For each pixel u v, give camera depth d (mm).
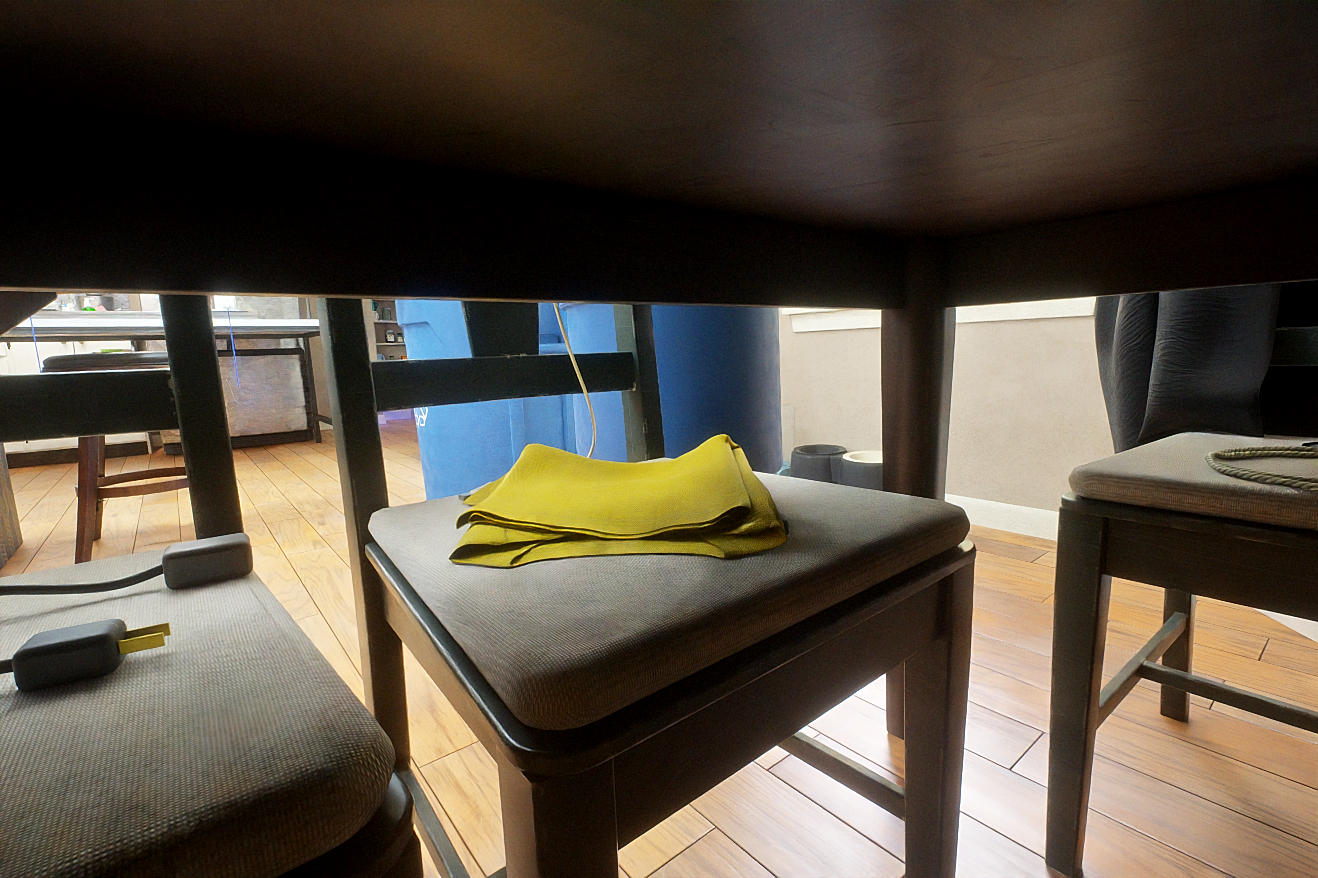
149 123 328
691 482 521
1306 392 872
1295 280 567
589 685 266
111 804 191
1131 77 317
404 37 251
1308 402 873
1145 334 903
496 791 849
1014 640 1218
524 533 431
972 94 331
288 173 370
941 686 508
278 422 4492
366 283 402
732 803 811
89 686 262
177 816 185
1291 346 788
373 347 5644
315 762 208
